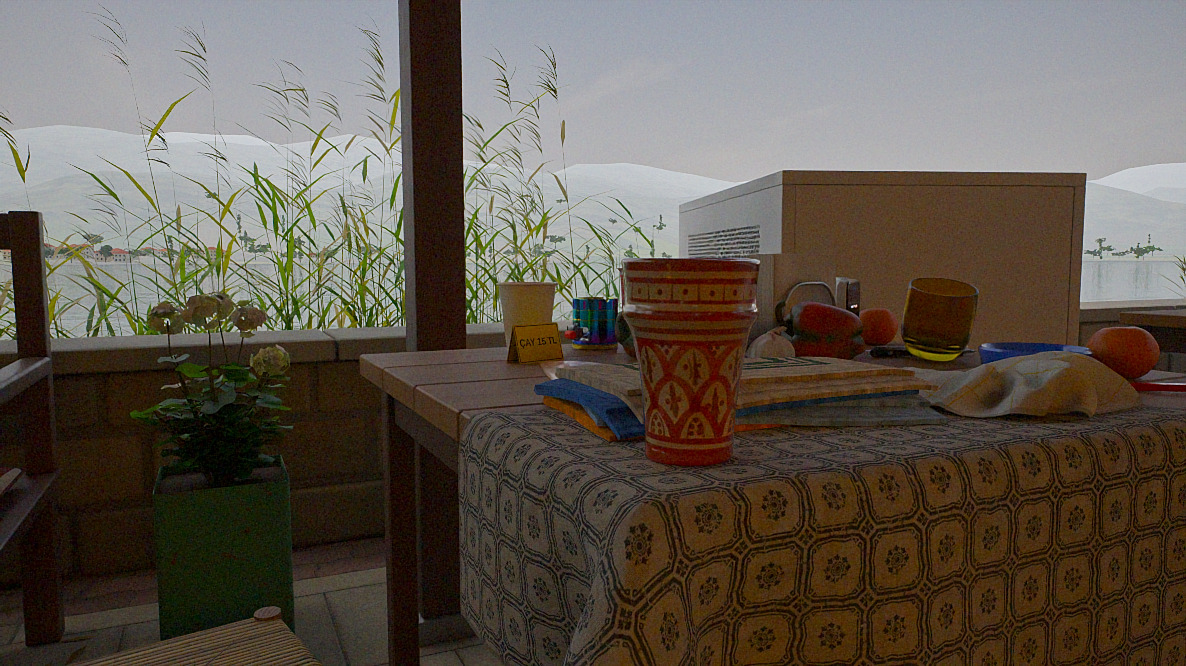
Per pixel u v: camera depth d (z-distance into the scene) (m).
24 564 1.612
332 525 2.200
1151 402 0.688
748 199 1.778
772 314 0.979
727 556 0.415
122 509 2.001
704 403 0.465
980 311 1.620
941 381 0.703
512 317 1.037
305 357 2.114
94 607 1.811
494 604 0.559
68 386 1.928
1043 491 0.511
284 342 2.093
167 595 1.507
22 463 1.904
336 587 1.918
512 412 0.641
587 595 0.463
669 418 0.471
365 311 3.643
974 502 0.483
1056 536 0.520
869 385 0.621
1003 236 1.610
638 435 0.541
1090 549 0.534
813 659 0.451
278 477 1.682
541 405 0.682
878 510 0.450
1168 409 0.634
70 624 1.726
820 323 0.879
